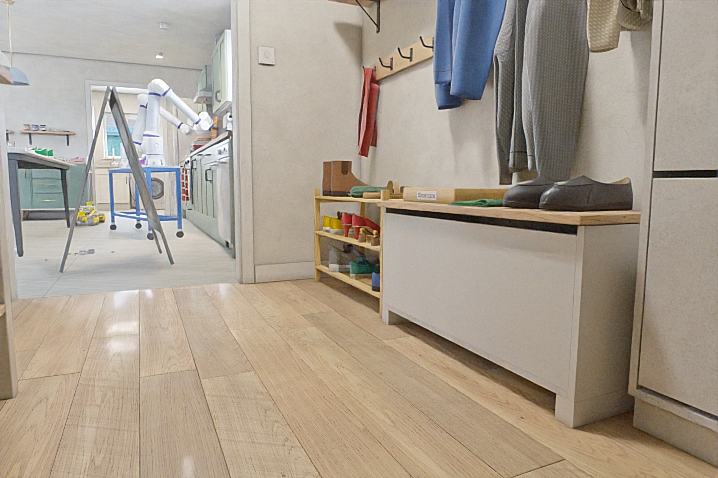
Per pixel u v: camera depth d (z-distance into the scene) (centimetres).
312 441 97.4
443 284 145.3
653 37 93.3
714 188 84.4
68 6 505.8
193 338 162.4
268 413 109.3
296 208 261.4
